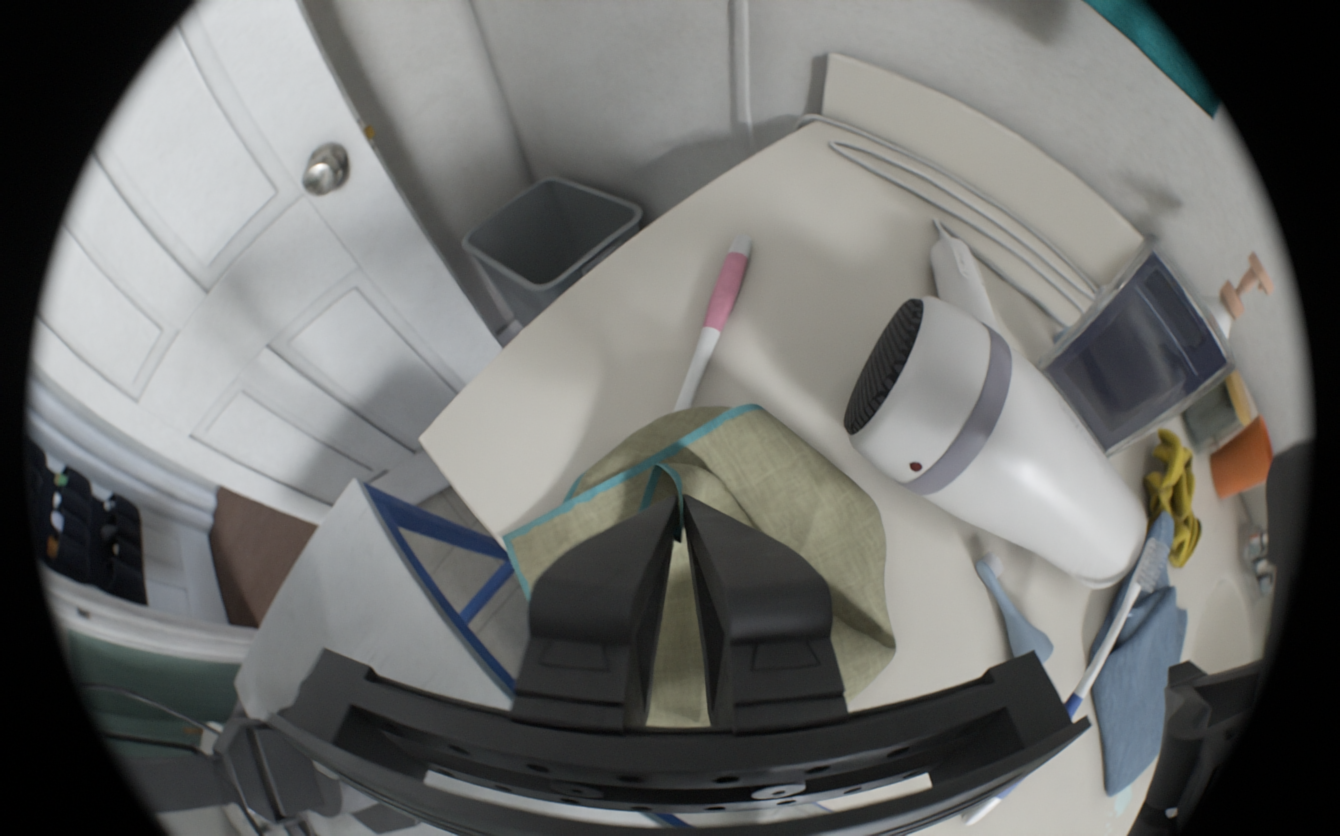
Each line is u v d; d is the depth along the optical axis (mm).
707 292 254
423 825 226
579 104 603
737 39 337
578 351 244
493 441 226
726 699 66
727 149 519
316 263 414
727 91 423
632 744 51
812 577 72
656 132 571
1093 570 122
